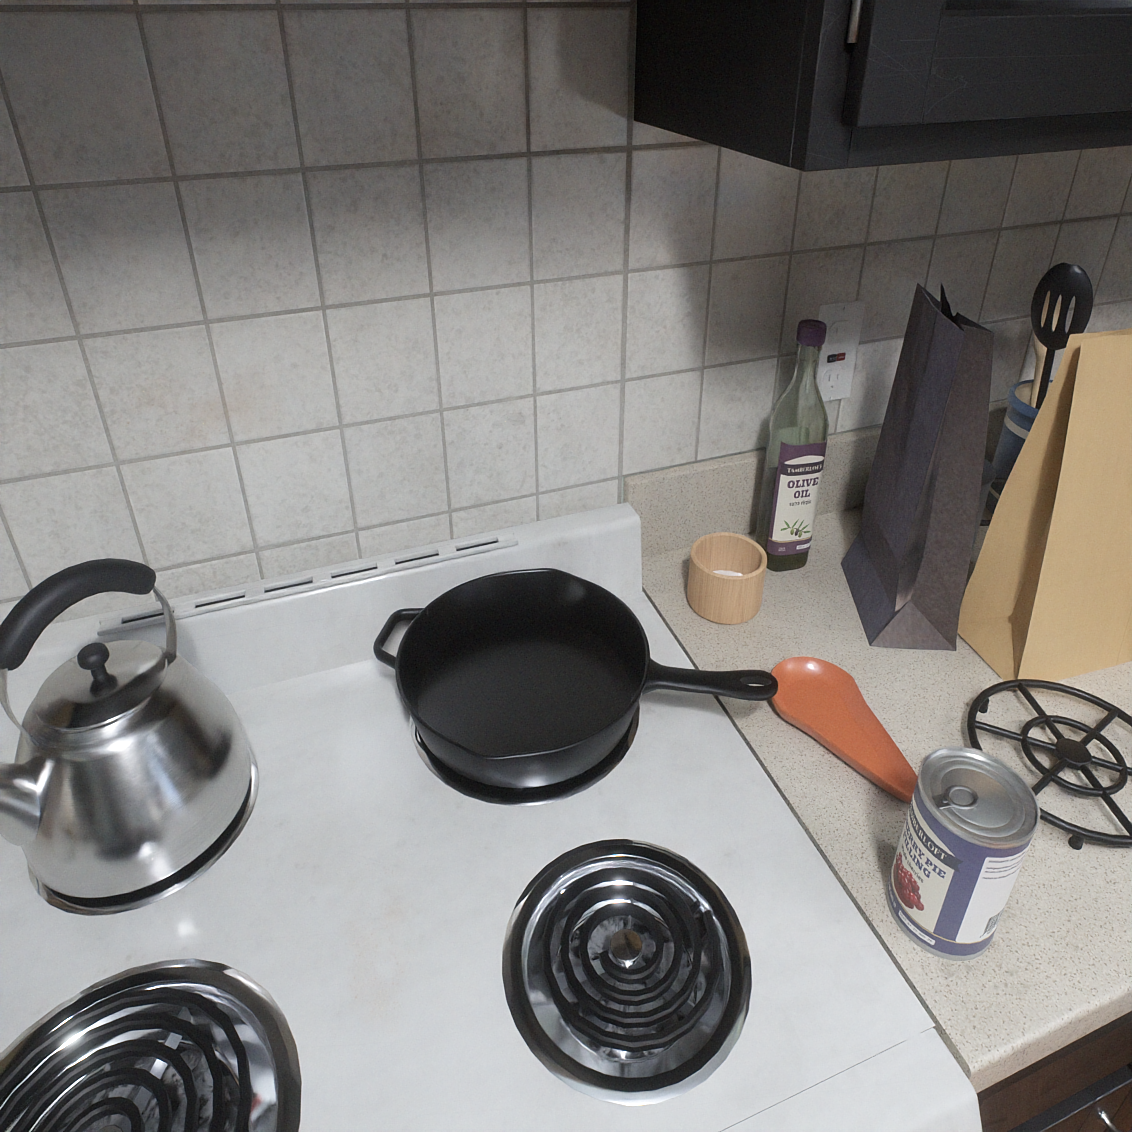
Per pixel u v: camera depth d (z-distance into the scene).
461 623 0.876
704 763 0.753
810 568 1.010
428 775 0.744
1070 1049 0.638
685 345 0.934
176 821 0.630
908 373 0.845
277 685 0.843
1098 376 0.713
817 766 0.749
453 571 0.877
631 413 0.949
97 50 0.626
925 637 0.885
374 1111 0.517
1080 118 0.618
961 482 0.802
